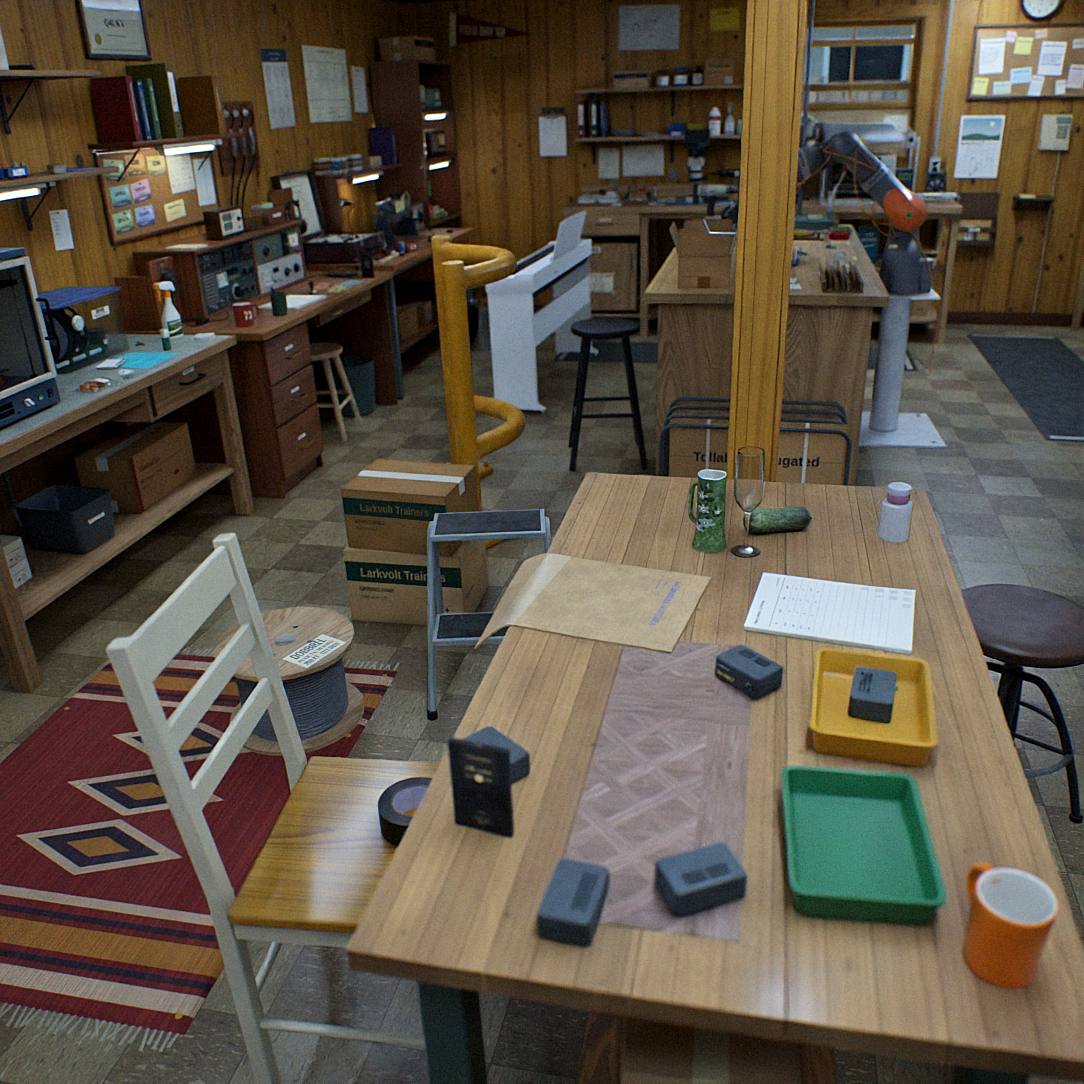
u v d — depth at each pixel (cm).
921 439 468.6
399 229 619.8
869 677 144.6
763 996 98.9
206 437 423.4
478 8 678.6
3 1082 171.5
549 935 106.1
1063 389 541.3
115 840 229.5
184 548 383.3
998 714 141.9
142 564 371.0
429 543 273.8
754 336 218.0
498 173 724.9
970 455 450.2
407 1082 170.6
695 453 352.4
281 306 421.6
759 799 126.9
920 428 483.6
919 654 157.7
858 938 105.3
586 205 661.2
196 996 188.0
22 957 197.4
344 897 151.3
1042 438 468.8
